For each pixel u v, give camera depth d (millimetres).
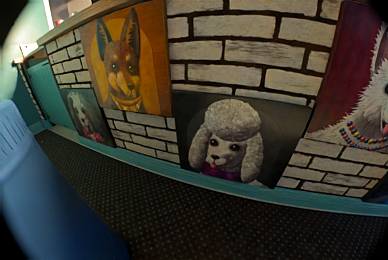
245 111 452
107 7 377
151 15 372
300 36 302
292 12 278
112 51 485
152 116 631
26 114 1138
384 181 371
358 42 232
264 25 320
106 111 733
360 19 204
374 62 235
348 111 327
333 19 246
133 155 852
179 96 503
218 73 437
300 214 575
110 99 634
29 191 140
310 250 424
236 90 448
